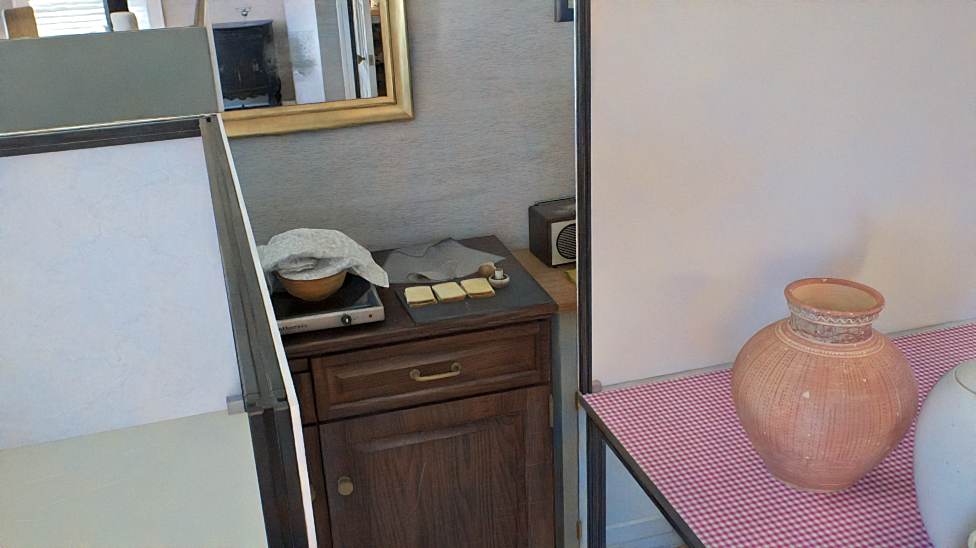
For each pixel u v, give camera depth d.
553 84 2.486
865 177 1.904
